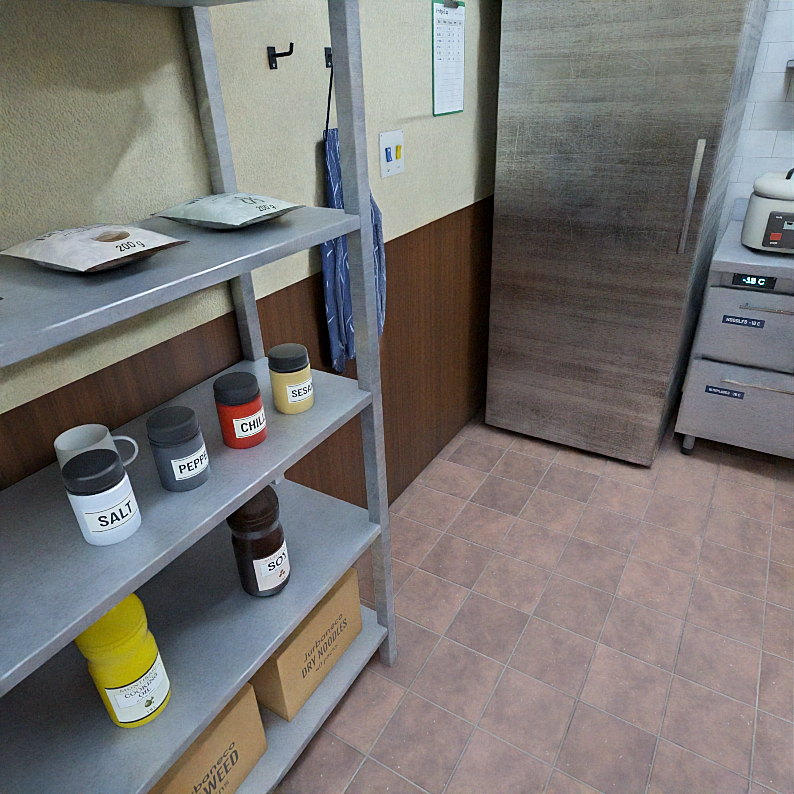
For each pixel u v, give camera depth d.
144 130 1.058
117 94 1.001
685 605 1.797
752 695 1.536
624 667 1.622
